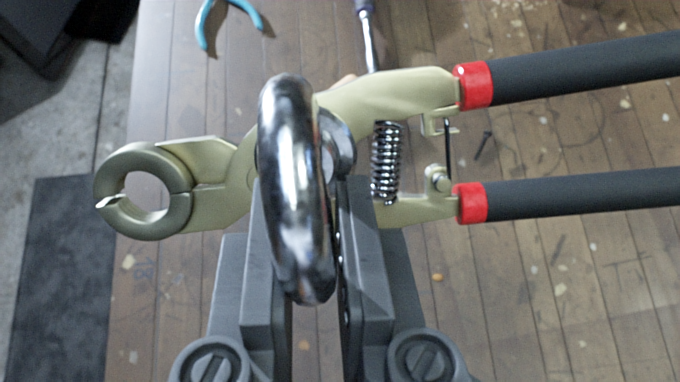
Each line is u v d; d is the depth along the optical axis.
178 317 0.421
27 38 1.414
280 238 0.068
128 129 0.496
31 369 1.272
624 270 0.405
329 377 0.393
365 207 0.093
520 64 0.130
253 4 0.544
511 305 0.402
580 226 0.422
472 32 0.507
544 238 0.421
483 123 0.467
